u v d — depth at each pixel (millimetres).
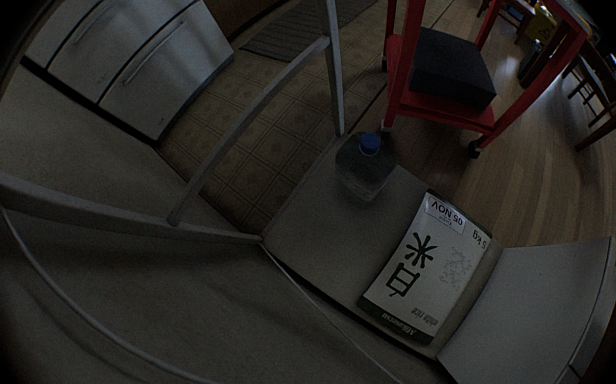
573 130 569
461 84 455
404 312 486
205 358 157
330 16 249
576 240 492
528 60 546
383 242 582
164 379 102
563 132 597
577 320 93
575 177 543
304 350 284
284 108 872
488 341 322
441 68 460
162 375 104
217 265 377
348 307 564
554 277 221
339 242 602
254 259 563
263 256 649
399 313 491
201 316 215
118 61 467
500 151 686
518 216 625
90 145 324
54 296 68
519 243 605
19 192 51
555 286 205
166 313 176
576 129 558
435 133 750
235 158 863
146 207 354
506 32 779
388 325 534
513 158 667
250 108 284
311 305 505
